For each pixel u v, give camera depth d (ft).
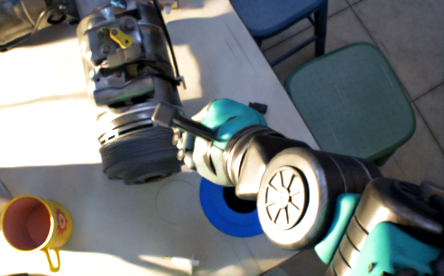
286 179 1.060
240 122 1.378
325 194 0.972
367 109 3.626
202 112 1.507
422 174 4.966
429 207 0.812
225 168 1.334
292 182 1.042
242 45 2.705
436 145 5.020
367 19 5.319
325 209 0.969
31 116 2.670
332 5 5.363
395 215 0.803
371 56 3.697
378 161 4.829
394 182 0.903
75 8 2.720
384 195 0.840
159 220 2.538
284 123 2.613
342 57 3.702
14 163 2.622
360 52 3.706
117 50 2.034
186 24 2.741
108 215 2.551
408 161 4.999
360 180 1.045
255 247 2.495
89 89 2.239
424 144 5.027
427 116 5.084
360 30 5.295
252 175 1.198
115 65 1.999
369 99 3.639
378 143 3.565
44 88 2.699
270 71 2.671
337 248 0.965
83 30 2.249
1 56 2.749
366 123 3.603
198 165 1.472
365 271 0.745
